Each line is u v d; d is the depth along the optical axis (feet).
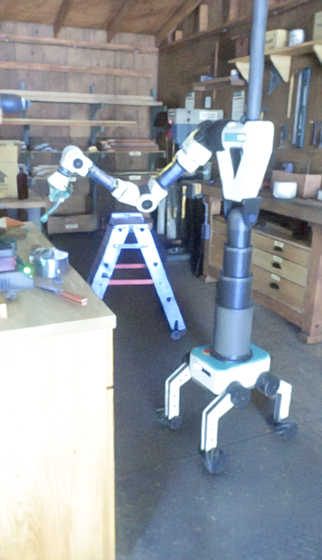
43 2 16.302
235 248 6.016
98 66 19.121
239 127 5.637
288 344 9.943
